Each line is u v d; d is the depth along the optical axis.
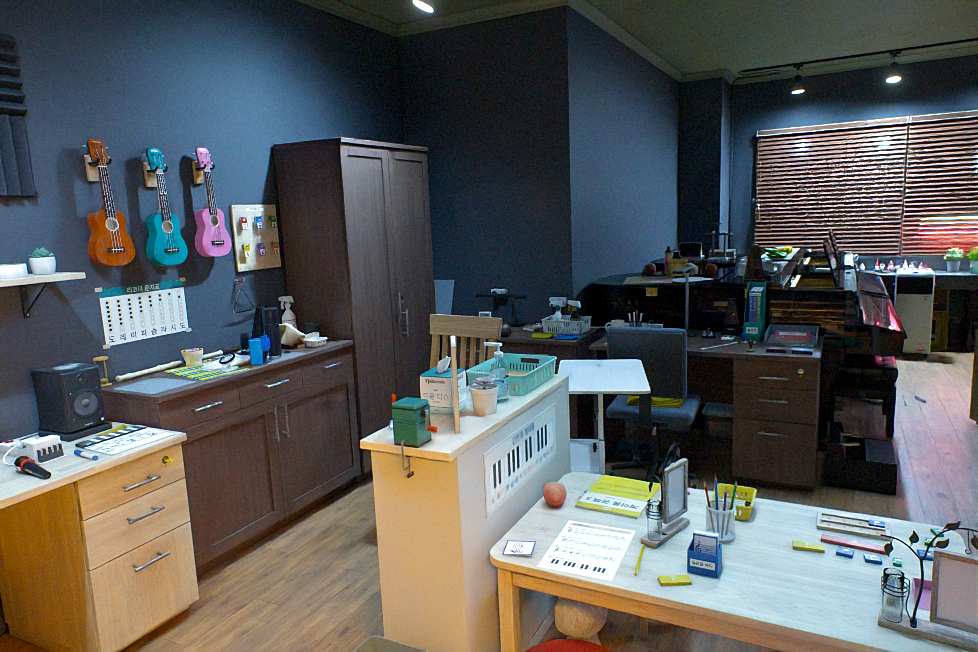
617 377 3.035
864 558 1.836
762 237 7.481
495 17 4.421
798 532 1.997
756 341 3.818
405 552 1.979
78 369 2.594
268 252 3.772
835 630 1.545
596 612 2.045
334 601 2.742
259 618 2.652
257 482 3.182
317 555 3.119
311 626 2.583
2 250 2.608
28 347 2.702
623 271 5.544
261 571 3.002
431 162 4.832
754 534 1.994
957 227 6.666
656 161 6.368
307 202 3.735
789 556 1.866
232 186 3.555
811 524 2.043
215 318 3.490
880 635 1.524
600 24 4.742
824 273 4.967
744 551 1.900
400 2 4.243
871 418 4.707
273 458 3.255
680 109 7.119
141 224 3.107
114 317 3.007
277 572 2.987
